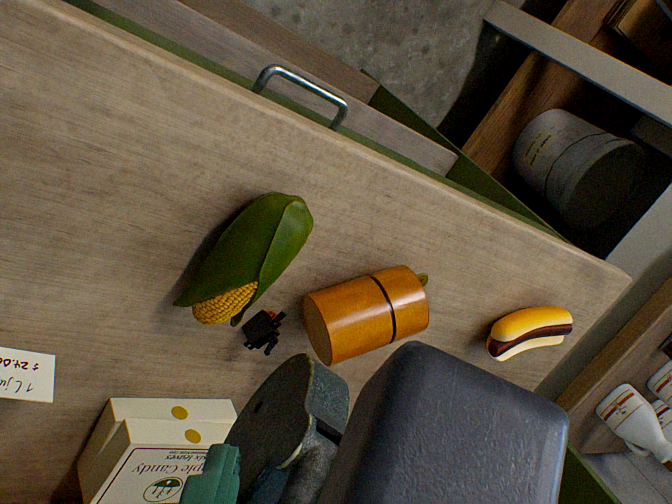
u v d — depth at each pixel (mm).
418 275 687
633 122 1875
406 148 1166
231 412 649
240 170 491
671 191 1174
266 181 510
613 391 1229
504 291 799
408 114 1389
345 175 547
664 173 1854
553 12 1743
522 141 1646
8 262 446
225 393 657
